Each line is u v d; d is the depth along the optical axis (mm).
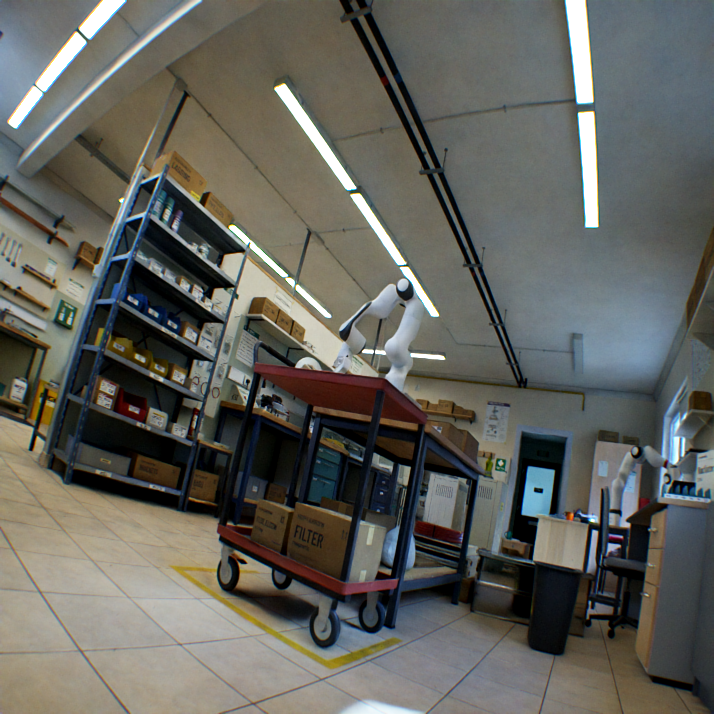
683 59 1957
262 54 2832
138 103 3515
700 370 3593
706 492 1789
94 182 5013
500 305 5366
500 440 7621
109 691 674
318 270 5874
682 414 4595
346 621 1741
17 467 2053
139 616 1061
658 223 3190
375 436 1477
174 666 880
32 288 4897
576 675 1581
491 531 3634
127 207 2884
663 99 2230
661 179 2784
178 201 3052
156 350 3217
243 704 835
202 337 3209
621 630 2750
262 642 1232
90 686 660
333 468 4597
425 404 8309
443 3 2202
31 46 2963
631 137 2580
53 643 730
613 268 3956
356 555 1513
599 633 2546
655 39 1933
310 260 5665
